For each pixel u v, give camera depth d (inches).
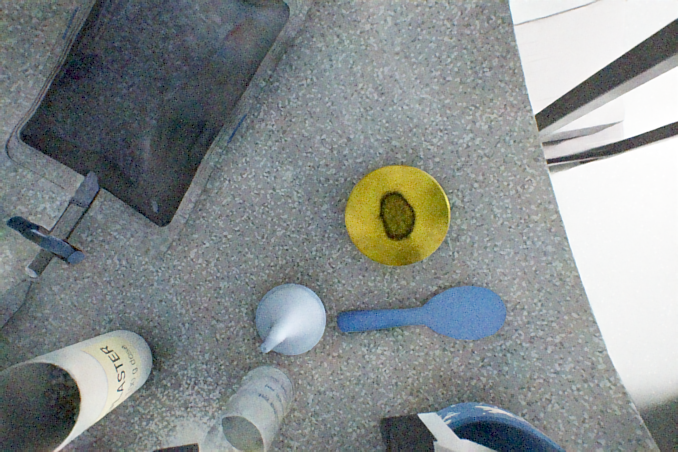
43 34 14.24
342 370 13.05
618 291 45.39
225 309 13.50
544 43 37.05
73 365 10.76
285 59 13.40
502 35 12.69
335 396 13.06
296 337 11.13
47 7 14.22
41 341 14.12
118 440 13.79
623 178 45.51
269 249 13.37
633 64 16.57
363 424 12.96
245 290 13.43
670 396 44.97
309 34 13.33
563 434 12.36
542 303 12.44
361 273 13.03
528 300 12.48
